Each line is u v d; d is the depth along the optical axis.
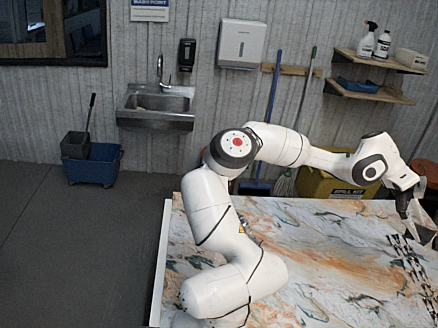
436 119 2.202
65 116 2.423
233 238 0.612
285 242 1.125
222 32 1.857
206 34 2.012
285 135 0.733
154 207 2.326
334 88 1.988
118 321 1.477
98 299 1.590
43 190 2.396
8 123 2.492
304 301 0.887
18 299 1.511
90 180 2.401
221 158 0.652
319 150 0.845
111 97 2.318
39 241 1.925
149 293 1.658
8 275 1.646
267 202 1.334
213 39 2.024
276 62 2.100
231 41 1.886
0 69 2.191
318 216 1.259
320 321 0.817
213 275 0.583
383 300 0.866
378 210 1.293
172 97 2.167
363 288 0.919
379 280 0.944
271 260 0.617
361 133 2.402
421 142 2.375
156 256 1.910
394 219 1.236
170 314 0.835
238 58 1.950
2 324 1.352
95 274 1.744
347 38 1.949
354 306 0.856
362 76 2.111
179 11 1.922
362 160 0.732
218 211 0.634
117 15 1.954
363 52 1.711
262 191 2.474
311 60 2.025
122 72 2.197
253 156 0.667
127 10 1.927
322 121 2.350
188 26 1.966
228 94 2.265
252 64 1.982
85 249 1.911
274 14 1.904
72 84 2.256
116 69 2.168
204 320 0.687
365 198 2.203
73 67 2.182
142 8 1.901
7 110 2.415
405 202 0.726
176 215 1.238
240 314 0.640
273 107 2.304
